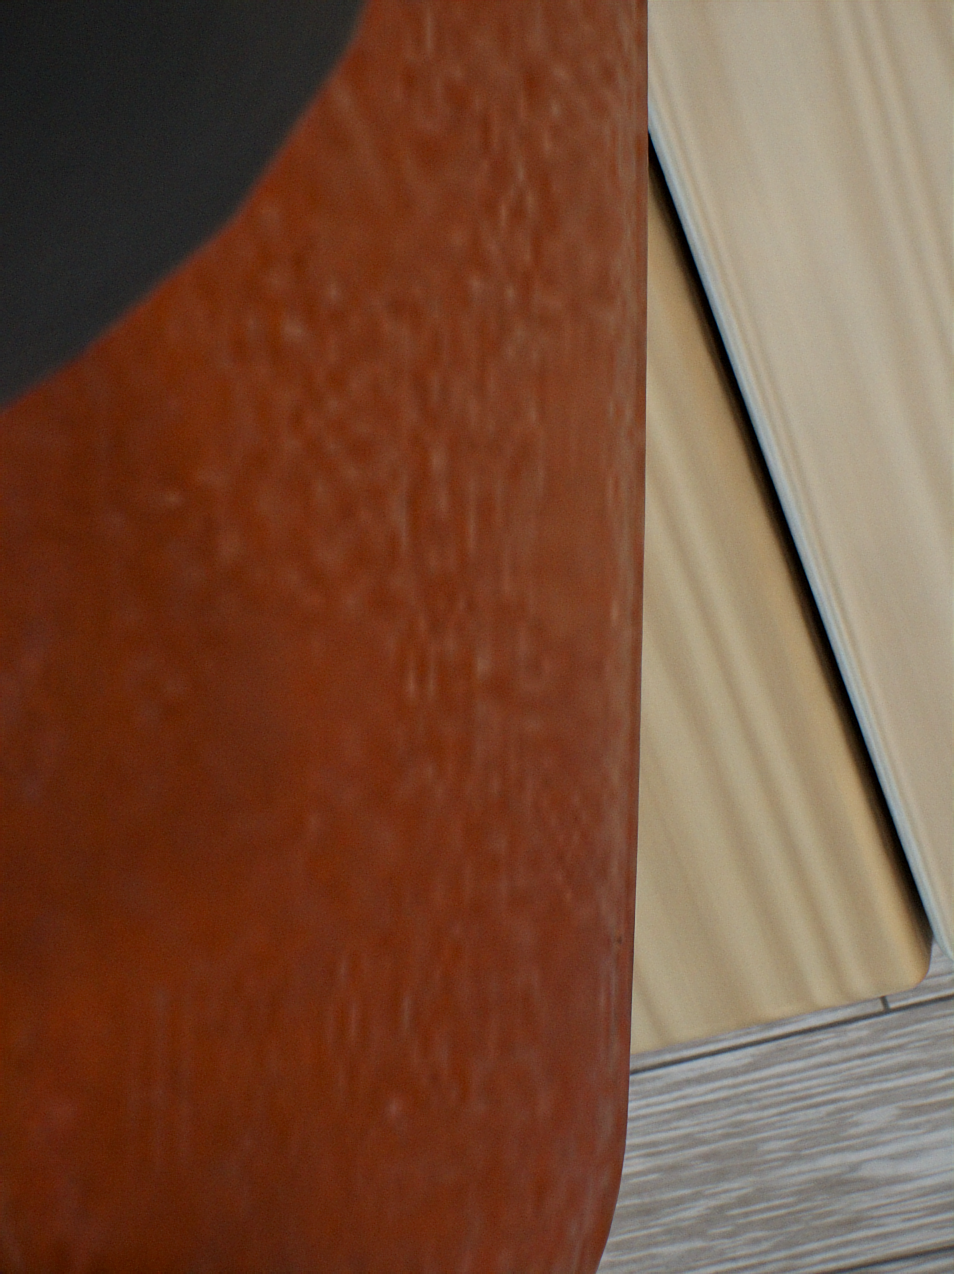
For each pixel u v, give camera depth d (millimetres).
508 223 185
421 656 176
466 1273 183
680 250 351
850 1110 1239
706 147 341
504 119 184
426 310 176
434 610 178
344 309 168
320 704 167
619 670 201
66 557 147
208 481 157
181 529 155
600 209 197
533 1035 189
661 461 356
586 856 196
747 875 374
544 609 190
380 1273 174
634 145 203
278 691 163
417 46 175
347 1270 171
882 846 371
